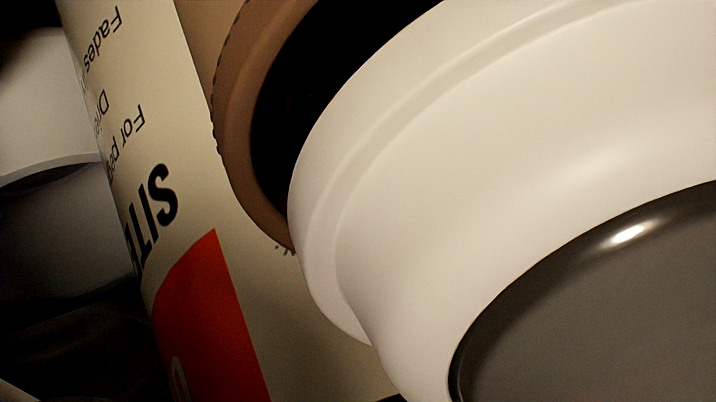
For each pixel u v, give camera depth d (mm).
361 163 176
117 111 332
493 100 168
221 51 188
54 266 417
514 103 167
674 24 167
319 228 183
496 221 166
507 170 166
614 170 163
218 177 310
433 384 182
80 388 1796
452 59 168
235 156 194
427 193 171
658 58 166
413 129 173
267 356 293
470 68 169
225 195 308
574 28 168
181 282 311
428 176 171
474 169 168
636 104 164
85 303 503
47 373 1805
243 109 188
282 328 294
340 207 181
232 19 186
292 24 180
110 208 420
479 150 168
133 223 327
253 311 298
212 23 191
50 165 371
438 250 170
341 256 185
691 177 164
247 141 193
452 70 168
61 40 387
